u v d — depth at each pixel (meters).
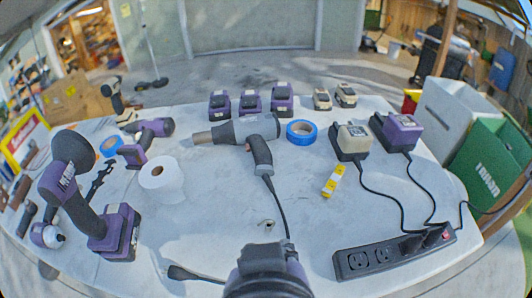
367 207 0.374
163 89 2.722
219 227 0.362
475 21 2.308
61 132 0.202
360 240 0.322
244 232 0.353
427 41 2.020
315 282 0.275
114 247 0.252
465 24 2.693
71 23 3.879
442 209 0.338
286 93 0.602
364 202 0.384
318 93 0.666
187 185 0.442
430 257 0.266
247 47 3.958
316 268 0.293
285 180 0.444
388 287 0.246
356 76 2.767
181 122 0.647
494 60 1.922
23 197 0.356
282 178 0.449
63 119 1.362
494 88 2.275
